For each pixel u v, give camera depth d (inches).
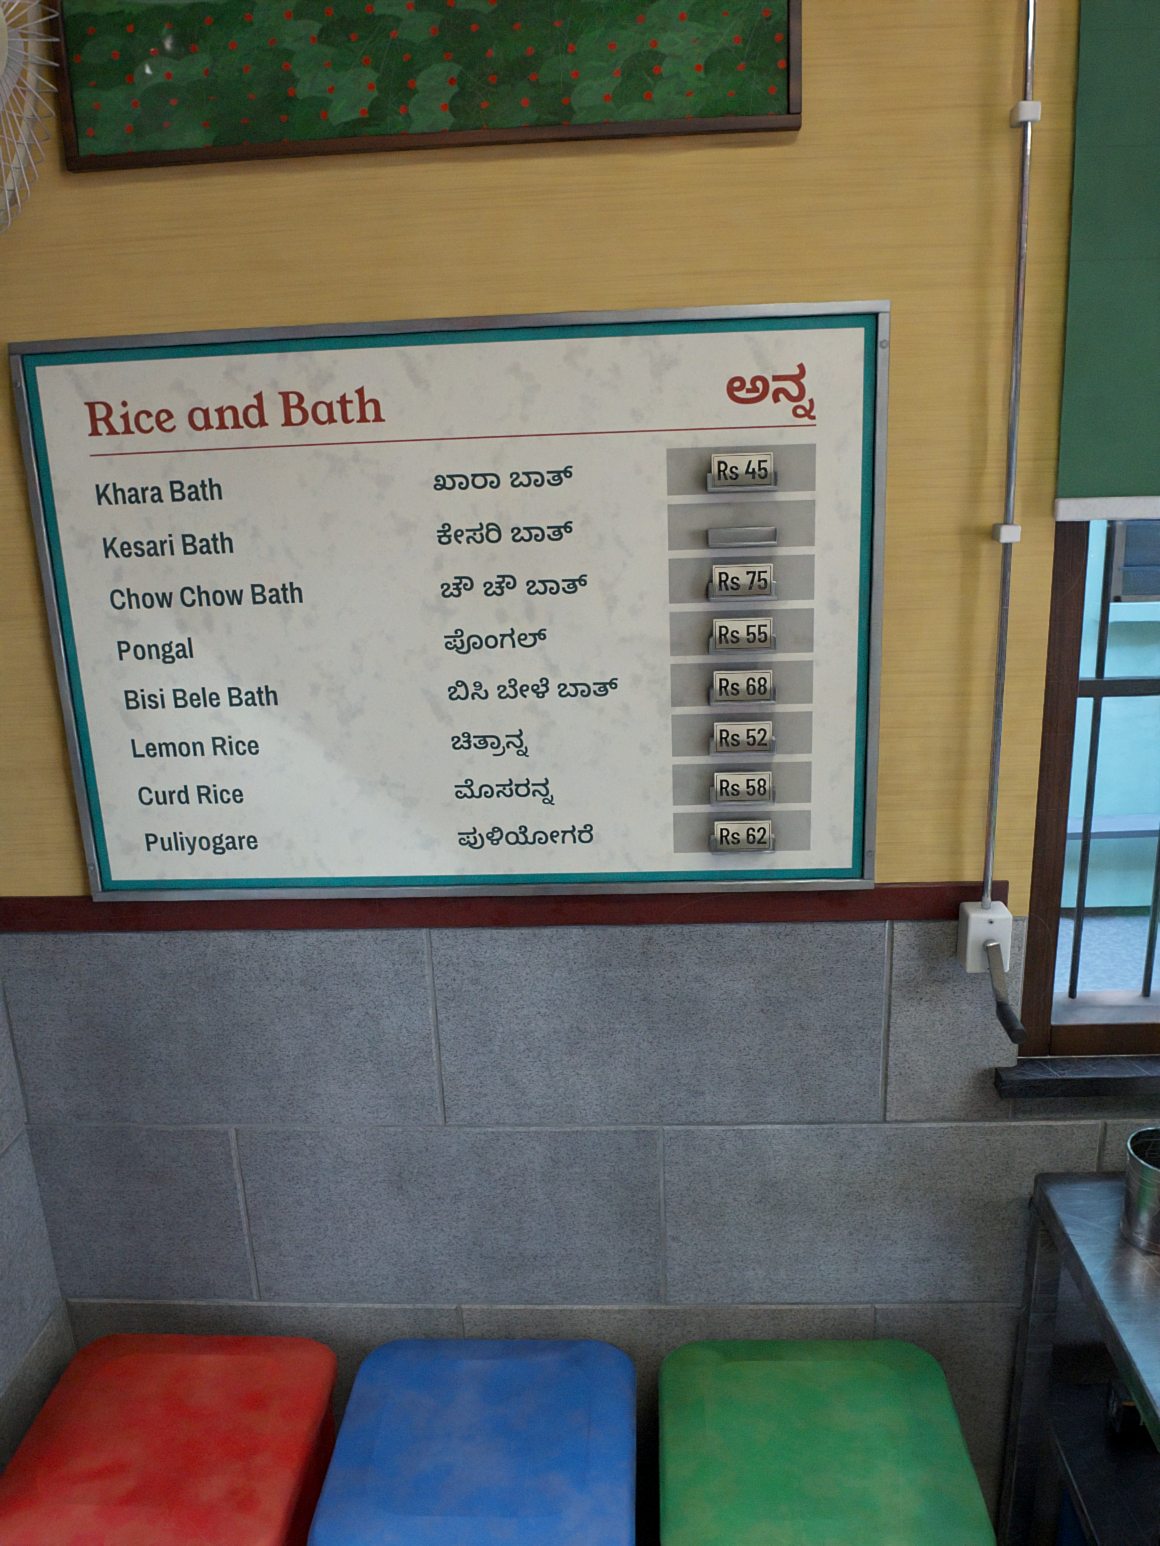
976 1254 65.20
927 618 55.80
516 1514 53.28
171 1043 63.91
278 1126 65.17
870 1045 61.89
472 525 54.92
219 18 49.41
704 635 55.83
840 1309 66.63
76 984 63.18
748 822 57.61
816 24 49.06
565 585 55.49
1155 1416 46.28
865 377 52.28
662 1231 65.87
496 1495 54.33
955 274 51.55
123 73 50.18
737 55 48.92
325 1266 67.47
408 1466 56.09
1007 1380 67.50
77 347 53.27
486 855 59.43
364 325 52.45
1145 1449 60.77
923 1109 62.79
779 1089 62.85
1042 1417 64.00
